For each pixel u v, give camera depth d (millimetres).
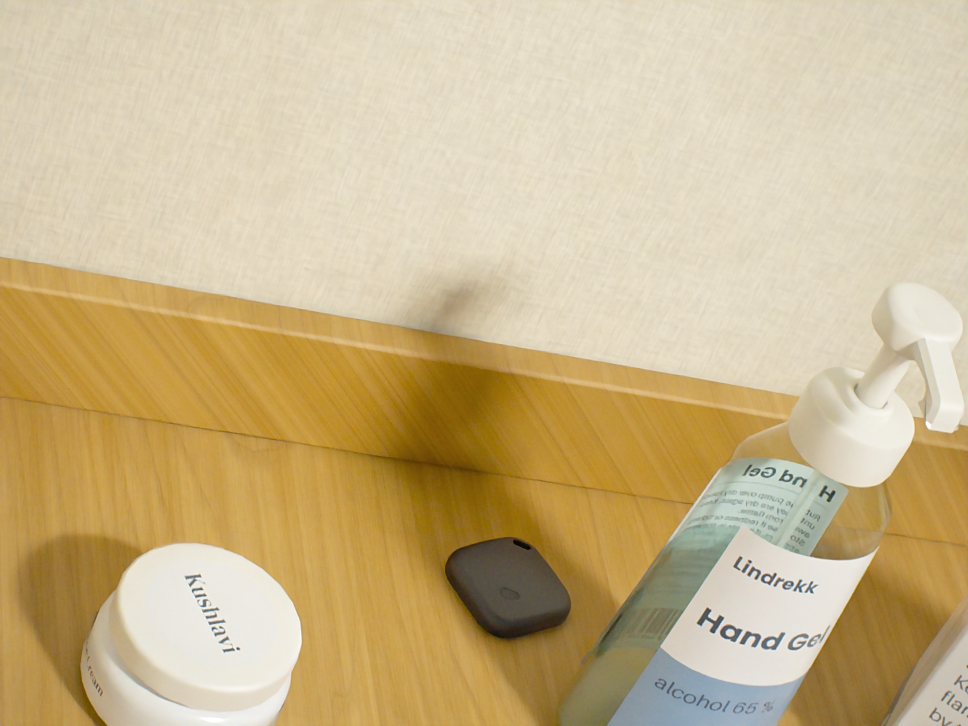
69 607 748
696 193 810
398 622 795
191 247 792
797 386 881
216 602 720
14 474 781
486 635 805
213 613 716
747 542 707
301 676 762
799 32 770
